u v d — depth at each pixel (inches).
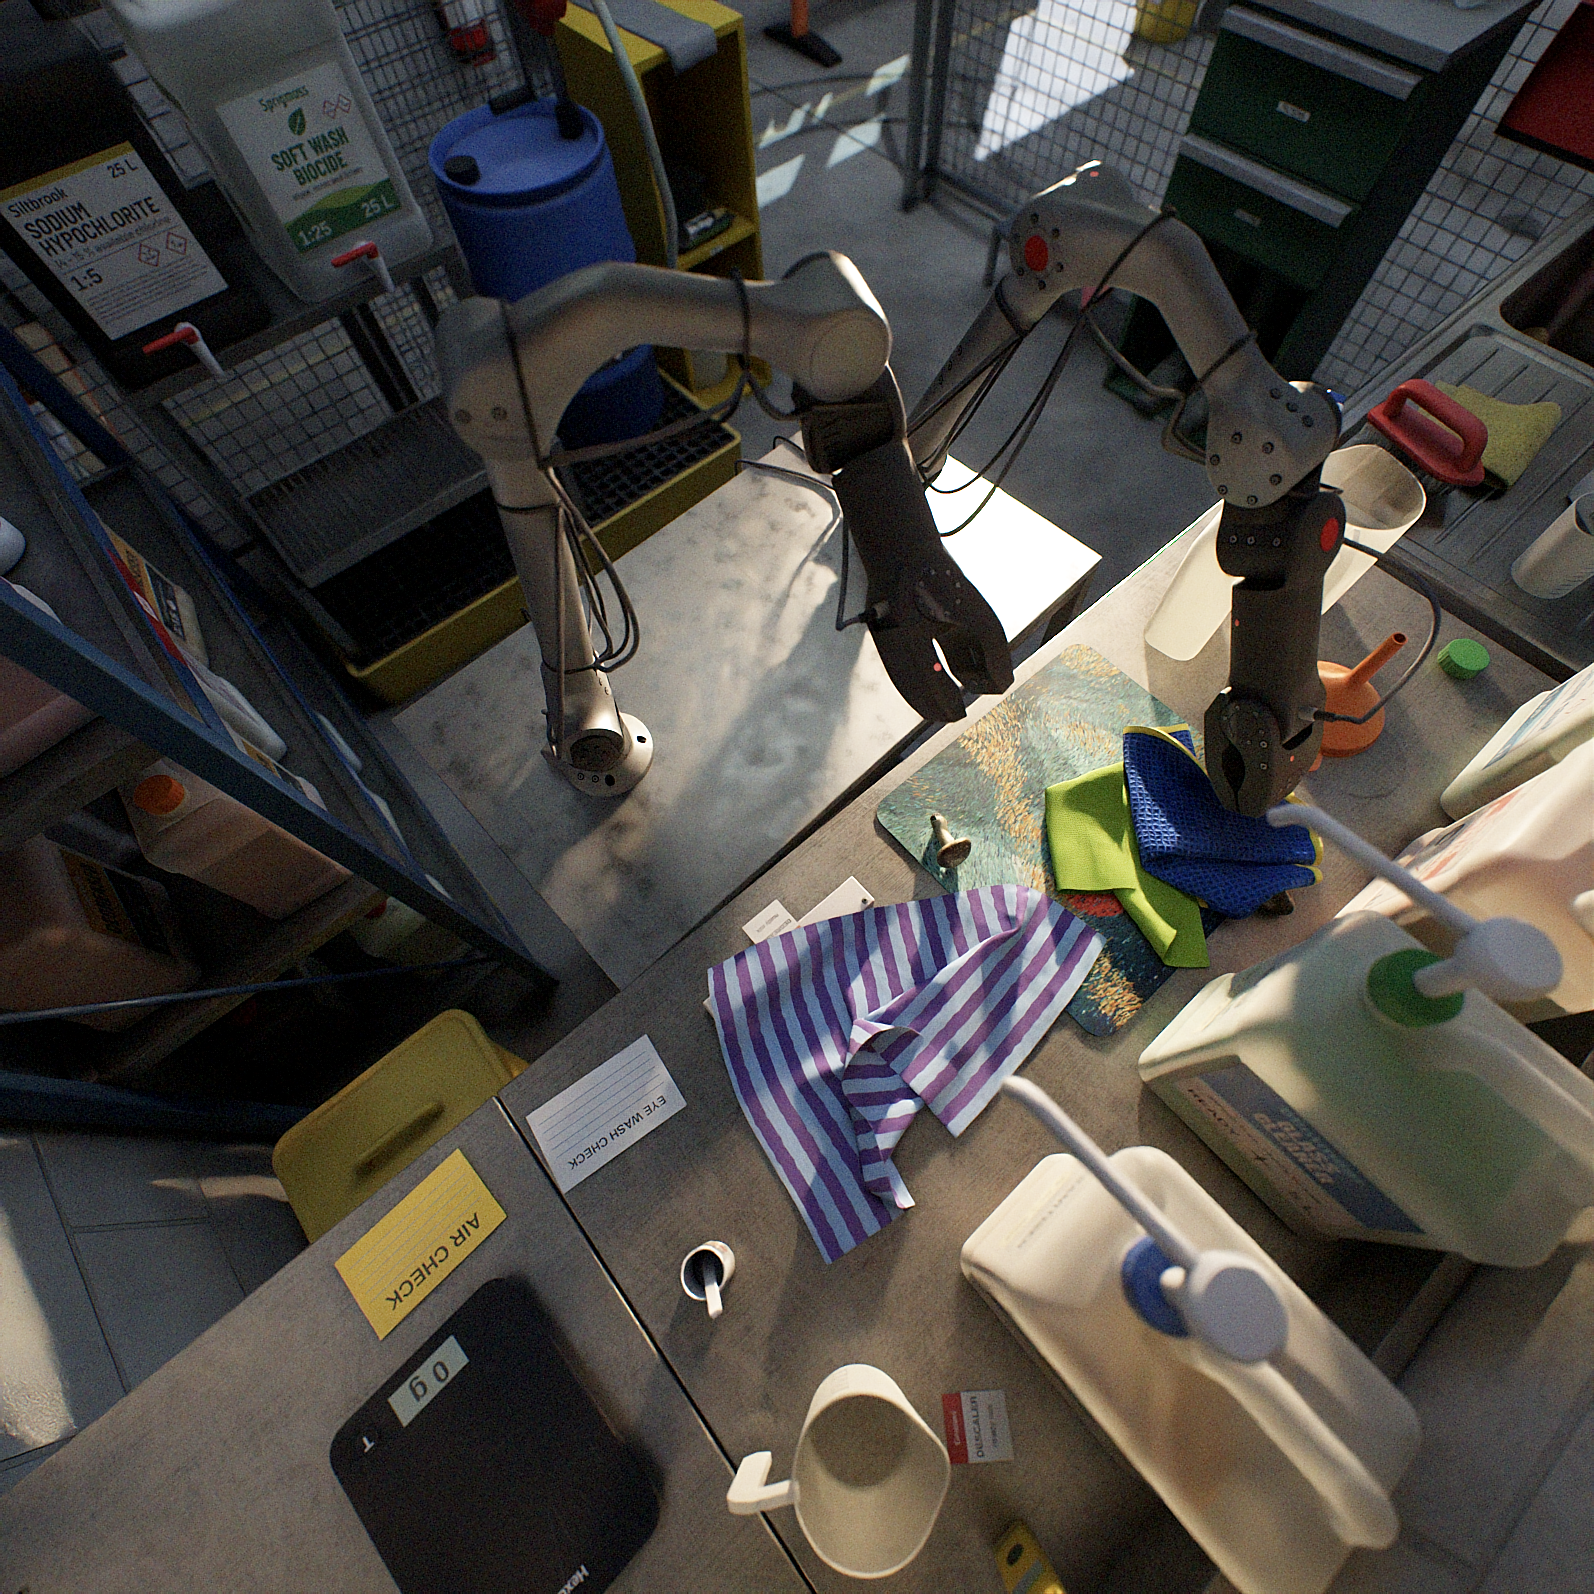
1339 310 78.39
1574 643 34.67
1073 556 38.98
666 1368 24.30
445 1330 24.29
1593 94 59.43
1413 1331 20.85
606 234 67.48
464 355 17.53
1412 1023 17.58
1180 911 29.77
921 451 33.53
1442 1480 17.24
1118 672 34.61
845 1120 27.08
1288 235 69.52
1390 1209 19.90
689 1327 24.72
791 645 37.19
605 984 65.17
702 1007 28.99
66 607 32.07
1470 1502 16.34
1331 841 16.80
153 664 29.60
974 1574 22.00
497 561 78.16
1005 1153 26.57
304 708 50.19
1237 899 28.87
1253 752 26.32
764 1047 28.26
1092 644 35.42
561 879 32.45
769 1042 28.33
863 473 22.55
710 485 85.78
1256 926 29.65
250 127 49.69
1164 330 93.67
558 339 17.56
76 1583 22.52
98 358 53.05
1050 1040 28.11
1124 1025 28.25
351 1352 24.71
